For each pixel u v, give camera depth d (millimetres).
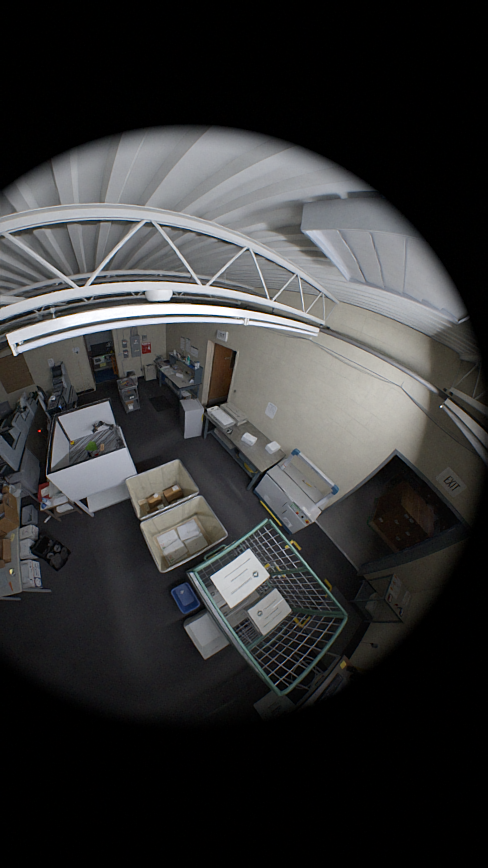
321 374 1861
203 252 869
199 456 3763
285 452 2856
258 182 180
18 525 1524
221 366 4566
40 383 4521
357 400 1505
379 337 1032
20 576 1100
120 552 2150
